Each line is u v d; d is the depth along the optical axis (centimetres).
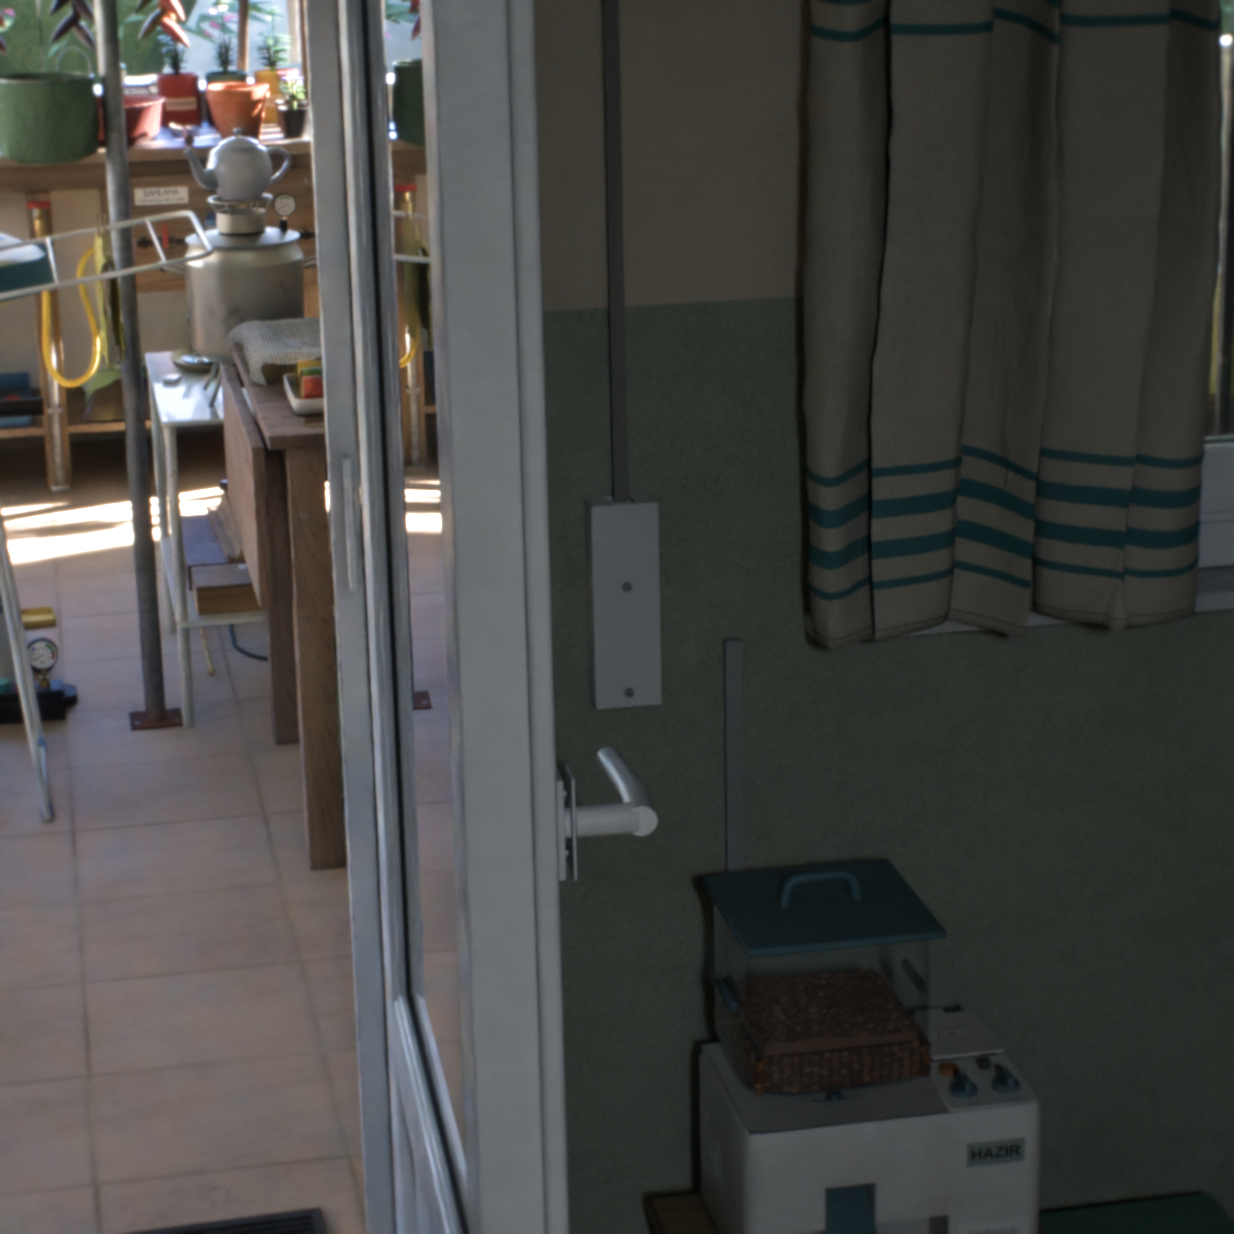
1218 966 302.9
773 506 278.9
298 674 472.7
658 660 276.9
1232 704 294.7
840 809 289.3
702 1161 283.4
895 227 261.4
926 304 265.0
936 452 270.4
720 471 276.9
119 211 528.5
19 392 770.8
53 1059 414.5
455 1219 232.8
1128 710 292.6
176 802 514.8
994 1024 299.6
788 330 274.3
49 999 434.5
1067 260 267.1
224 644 605.2
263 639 608.0
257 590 470.9
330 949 450.4
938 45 256.4
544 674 189.6
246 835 498.4
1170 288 268.1
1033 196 262.1
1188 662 292.4
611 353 269.1
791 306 273.7
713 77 266.1
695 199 269.0
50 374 726.1
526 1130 199.7
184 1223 367.5
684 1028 292.6
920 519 272.0
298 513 464.4
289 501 463.7
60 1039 420.9
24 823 506.3
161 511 605.2
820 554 270.4
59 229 770.6
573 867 197.1
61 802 516.1
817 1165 265.4
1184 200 266.2
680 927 289.4
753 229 270.9
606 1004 290.1
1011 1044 300.6
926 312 265.2
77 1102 401.1
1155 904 299.4
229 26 1654.6
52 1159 385.0
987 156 266.4
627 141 266.2
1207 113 261.0
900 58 256.3
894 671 286.3
